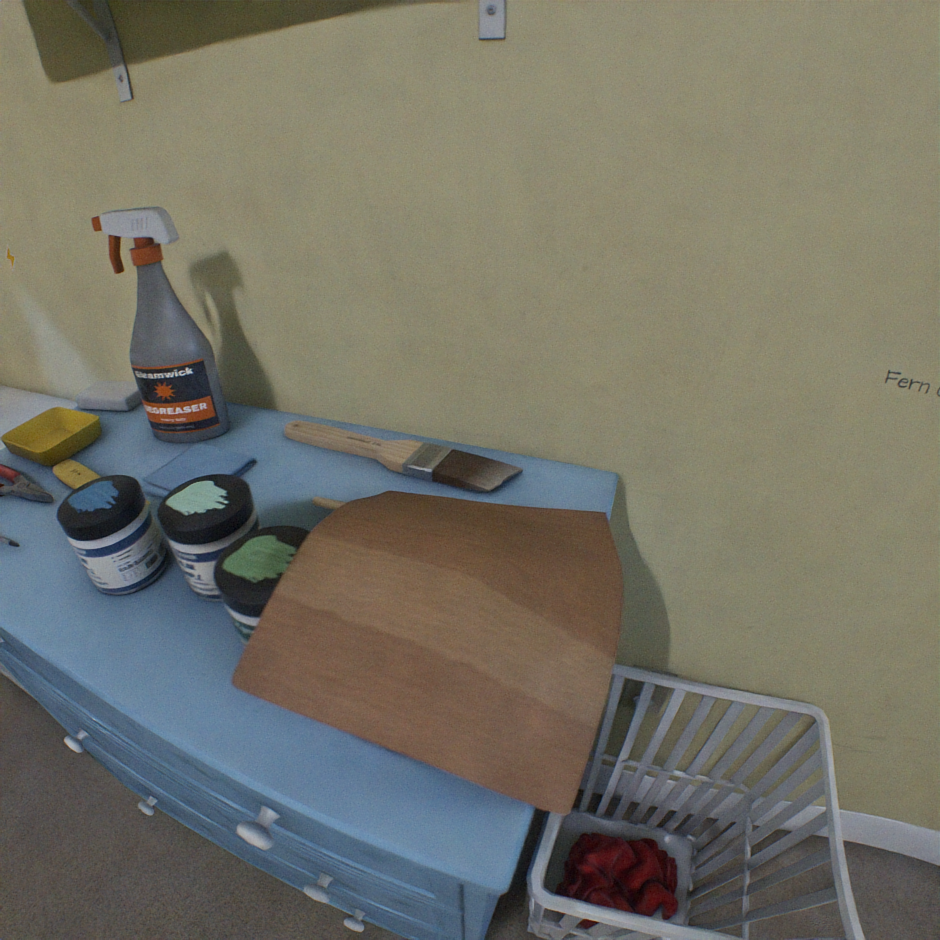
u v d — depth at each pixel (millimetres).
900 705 602
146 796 780
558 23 344
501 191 443
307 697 247
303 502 492
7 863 763
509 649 284
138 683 311
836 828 471
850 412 436
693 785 873
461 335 540
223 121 480
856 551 509
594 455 565
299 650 259
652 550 608
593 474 538
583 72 362
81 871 763
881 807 745
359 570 288
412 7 367
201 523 339
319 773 271
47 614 353
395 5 370
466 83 395
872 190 330
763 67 313
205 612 370
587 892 762
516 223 456
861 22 279
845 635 574
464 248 486
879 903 725
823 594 554
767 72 314
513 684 277
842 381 424
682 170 381
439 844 239
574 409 543
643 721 804
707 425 500
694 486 542
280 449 575
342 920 750
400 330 561
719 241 403
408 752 244
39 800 861
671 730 794
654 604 654
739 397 472
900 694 591
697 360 468
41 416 603
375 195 483
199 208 553
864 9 276
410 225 490
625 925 416
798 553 539
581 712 289
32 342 830
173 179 541
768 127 337
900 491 454
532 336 514
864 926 700
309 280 562
